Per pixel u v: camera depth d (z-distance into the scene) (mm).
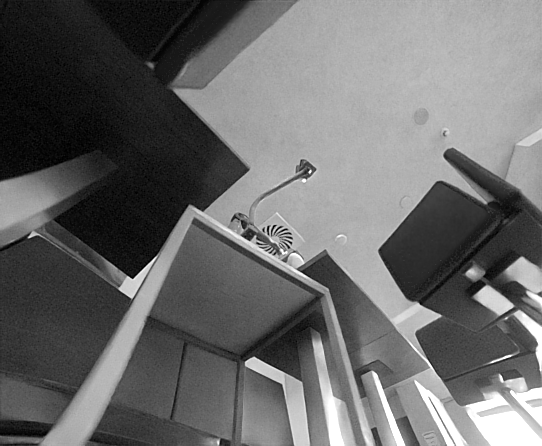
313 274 903
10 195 378
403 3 1776
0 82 543
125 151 641
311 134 2326
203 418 1445
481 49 1962
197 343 906
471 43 1935
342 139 2360
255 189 2581
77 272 1451
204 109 2155
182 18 303
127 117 600
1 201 363
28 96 557
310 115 2235
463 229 571
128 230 775
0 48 513
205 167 688
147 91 573
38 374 986
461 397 1020
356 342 1150
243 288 797
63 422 208
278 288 804
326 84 2097
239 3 298
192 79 415
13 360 964
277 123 2261
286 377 2660
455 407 5501
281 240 2895
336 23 1836
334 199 2681
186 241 698
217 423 1494
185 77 374
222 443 975
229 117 2208
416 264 663
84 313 1310
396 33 1881
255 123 2250
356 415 463
